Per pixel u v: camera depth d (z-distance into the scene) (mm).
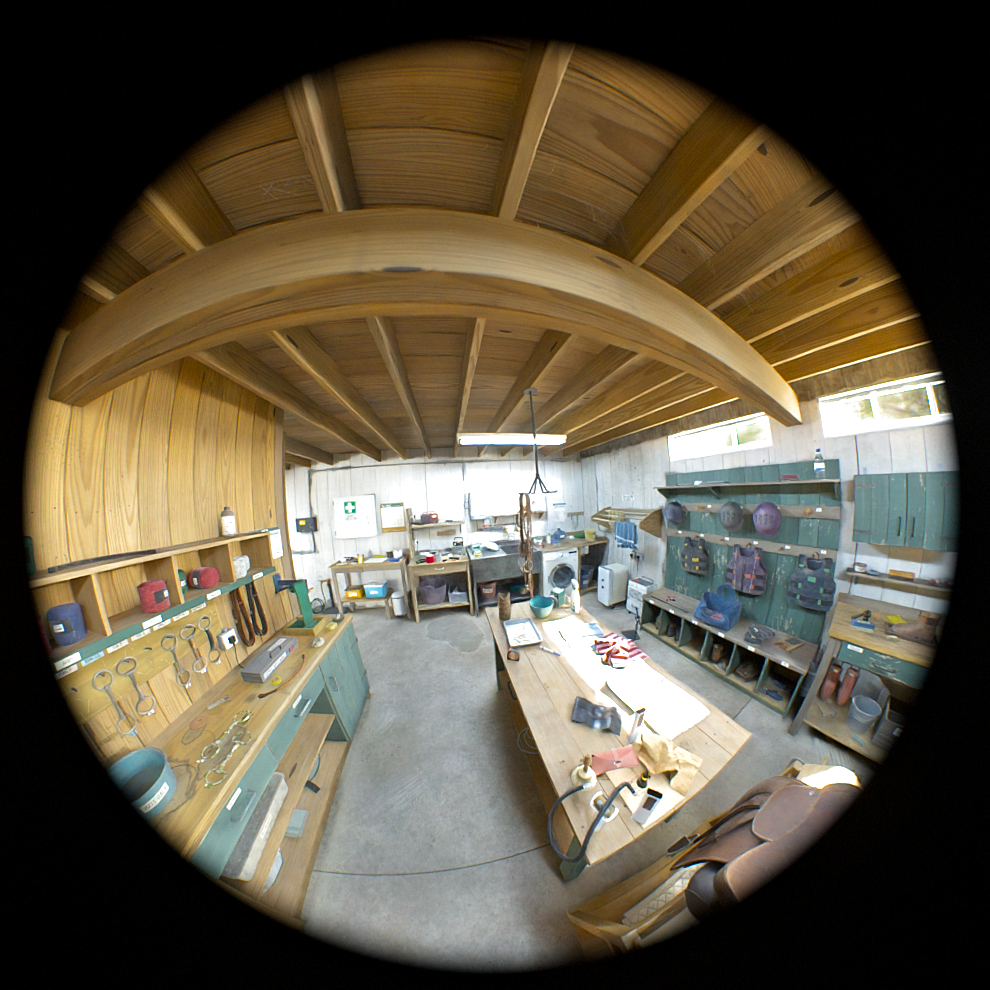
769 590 1059
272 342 669
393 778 780
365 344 872
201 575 538
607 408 1545
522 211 362
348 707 1036
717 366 498
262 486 1117
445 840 475
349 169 181
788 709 556
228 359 551
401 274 273
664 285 407
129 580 284
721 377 557
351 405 1209
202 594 511
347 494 2939
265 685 631
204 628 558
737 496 1359
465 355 1013
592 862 175
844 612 470
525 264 310
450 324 834
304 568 2781
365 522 2809
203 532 665
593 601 2918
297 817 375
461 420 1677
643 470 2442
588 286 342
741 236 247
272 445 1208
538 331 908
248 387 710
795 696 580
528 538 1167
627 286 369
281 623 1124
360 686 1274
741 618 1241
